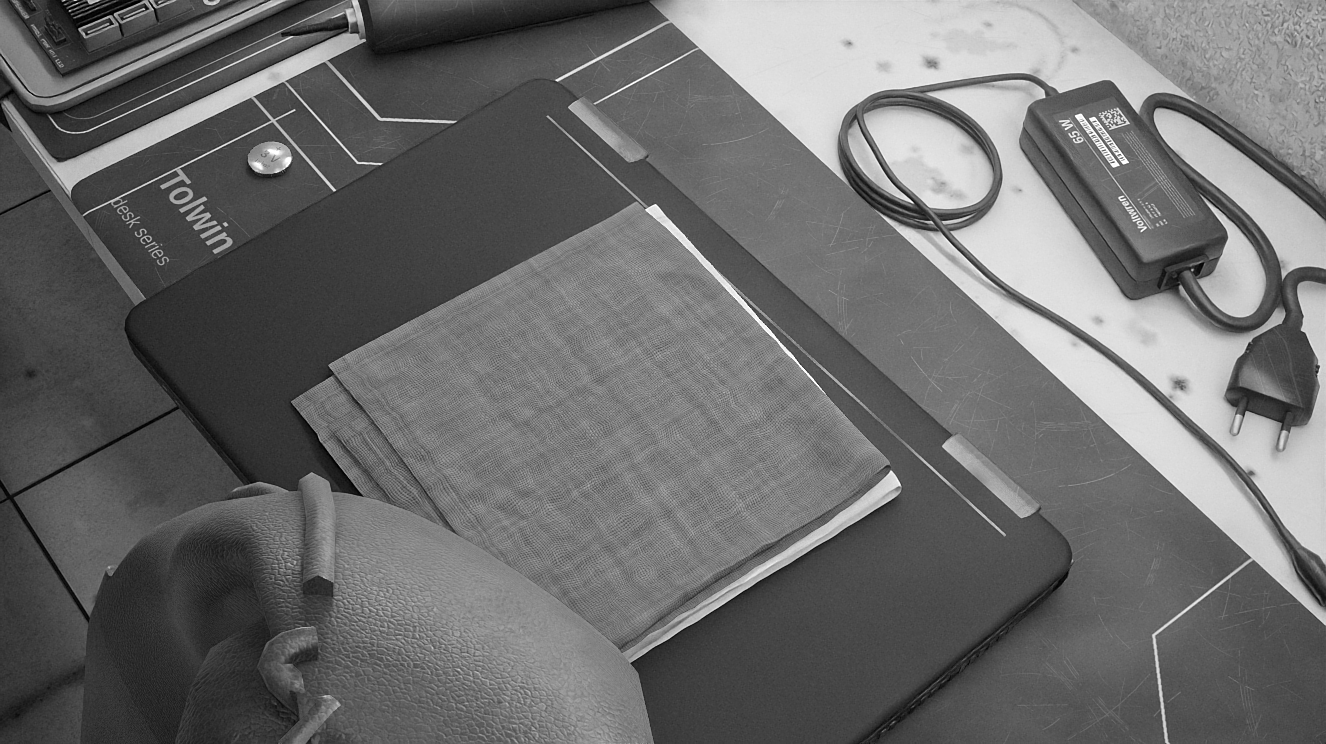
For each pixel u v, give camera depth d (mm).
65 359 1703
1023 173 859
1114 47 908
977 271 824
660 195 811
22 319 1728
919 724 692
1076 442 768
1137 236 801
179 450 1648
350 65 883
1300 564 731
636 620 672
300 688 325
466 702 334
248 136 855
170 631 520
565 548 696
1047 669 707
